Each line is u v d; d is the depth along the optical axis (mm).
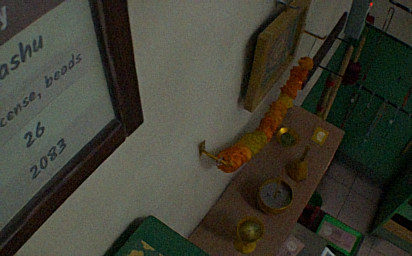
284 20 496
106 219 396
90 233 378
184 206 634
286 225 780
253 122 760
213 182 722
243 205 815
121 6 207
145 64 315
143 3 268
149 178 444
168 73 357
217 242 759
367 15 1334
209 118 520
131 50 240
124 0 206
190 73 399
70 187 259
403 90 1723
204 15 359
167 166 475
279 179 728
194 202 677
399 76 1600
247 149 627
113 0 198
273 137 937
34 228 239
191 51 375
